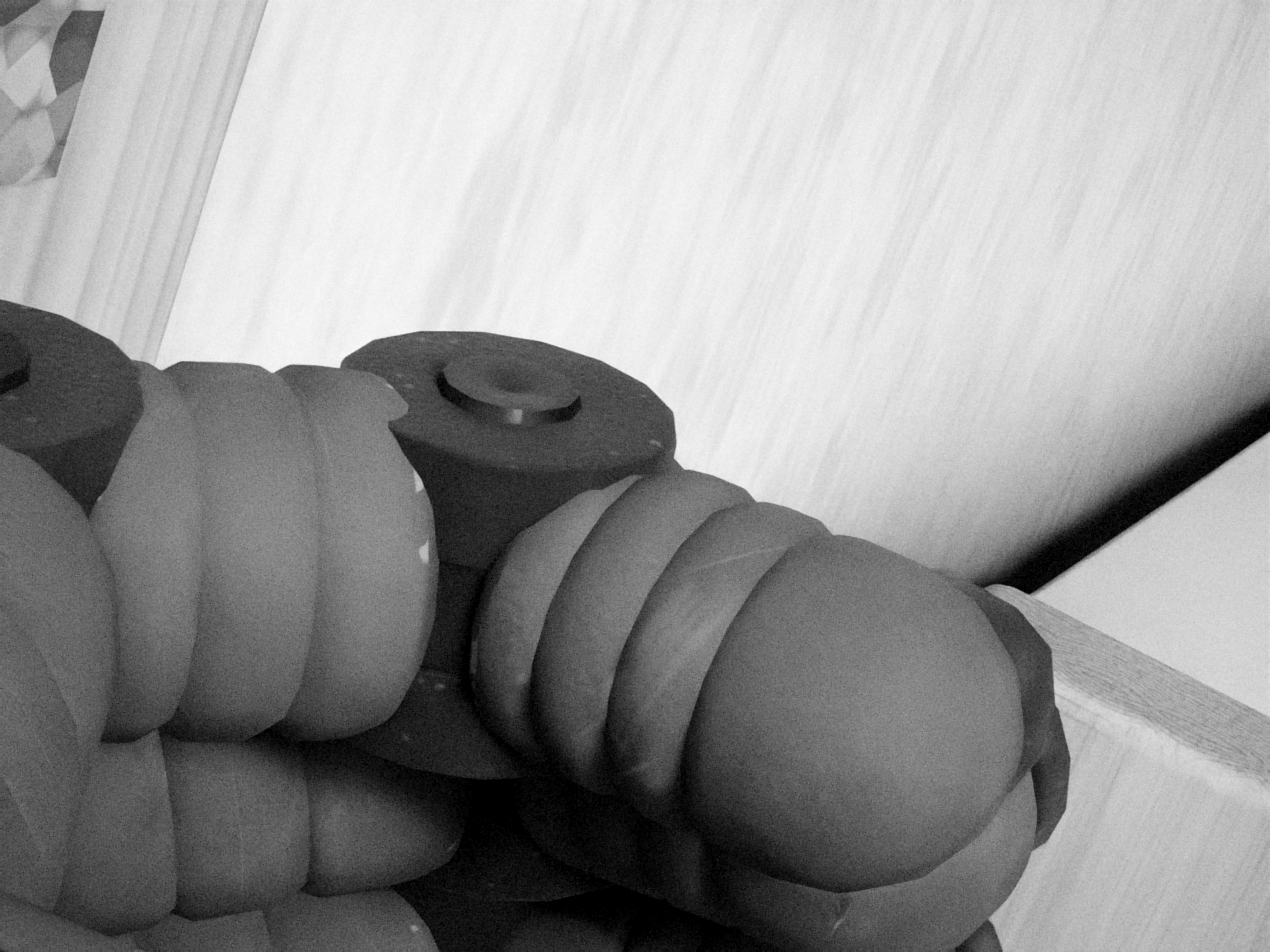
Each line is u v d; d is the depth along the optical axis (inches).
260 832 4.56
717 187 12.25
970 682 3.86
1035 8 15.05
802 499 15.33
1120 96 17.35
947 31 13.97
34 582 3.48
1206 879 15.56
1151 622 18.33
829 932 4.44
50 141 6.37
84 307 6.86
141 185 6.84
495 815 4.77
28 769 3.21
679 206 11.98
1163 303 21.00
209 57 6.84
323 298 9.61
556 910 5.08
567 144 10.74
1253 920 15.48
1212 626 18.66
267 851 4.59
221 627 3.90
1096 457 21.32
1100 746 15.70
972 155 15.23
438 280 10.31
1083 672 16.00
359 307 9.87
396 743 4.17
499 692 4.05
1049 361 18.72
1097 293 19.06
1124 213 18.74
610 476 4.05
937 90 14.24
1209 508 21.00
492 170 10.29
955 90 14.49
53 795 3.26
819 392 14.75
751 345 13.53
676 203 11.94
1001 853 4.44
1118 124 17.60
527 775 4.22
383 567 3.97
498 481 4.00
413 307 10.24
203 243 8.76
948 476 17.77
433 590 4.05
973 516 18.79
